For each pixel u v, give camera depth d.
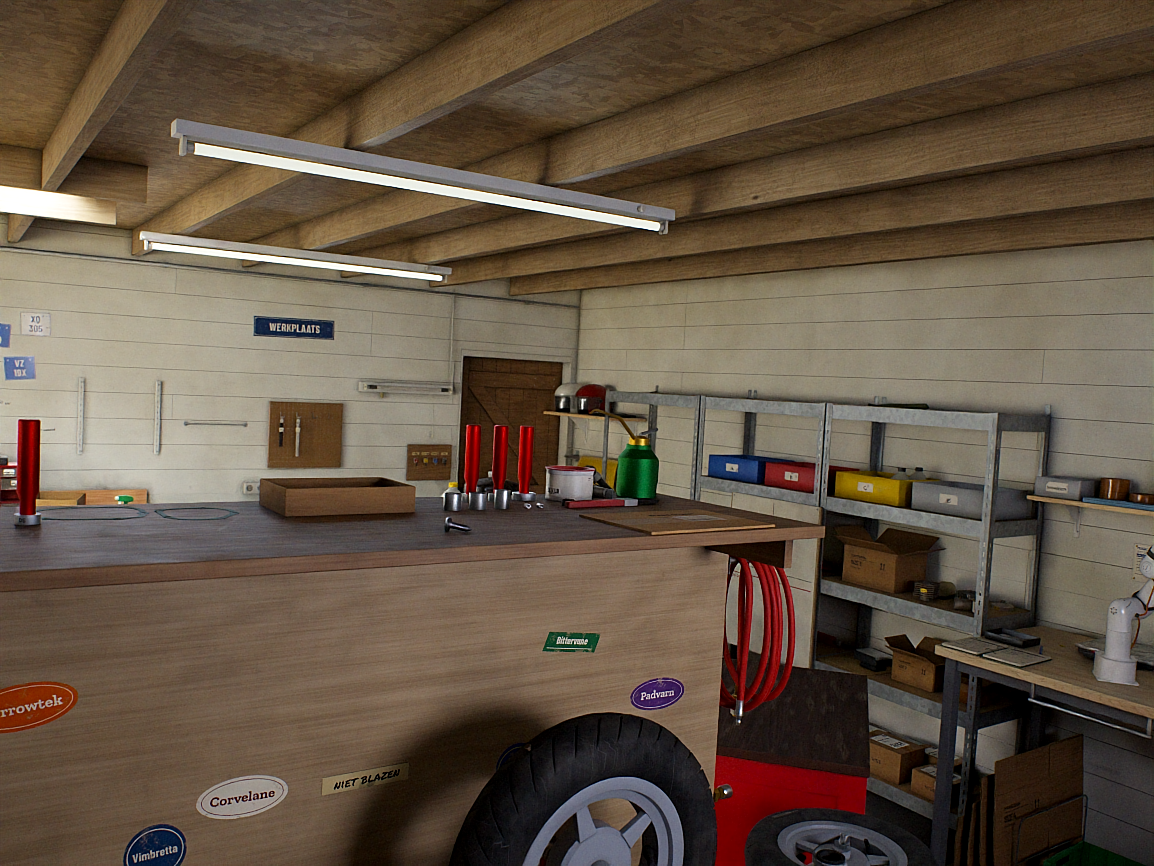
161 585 1.196
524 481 1.688
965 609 4.068
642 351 6.449
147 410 5.473
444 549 1.179
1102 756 3.882
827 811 2.281
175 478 5.586
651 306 6.374
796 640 4.713
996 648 3.637
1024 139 2.266
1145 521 3.758
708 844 1.379
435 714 1.426
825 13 1.828
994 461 3.874
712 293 5.879
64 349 5.212
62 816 1.151
